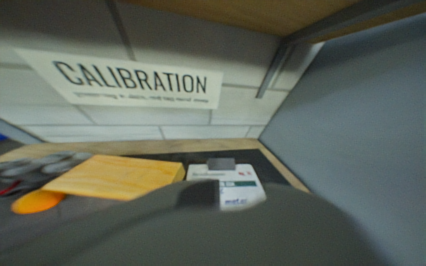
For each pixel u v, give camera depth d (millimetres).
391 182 159
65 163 208
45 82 220
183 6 153
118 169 190
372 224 177
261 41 223
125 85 242
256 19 167
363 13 114
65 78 215
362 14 114
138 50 204
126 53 204
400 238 152
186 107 312
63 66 200
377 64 169
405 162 148
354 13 120
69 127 311
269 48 235
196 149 375
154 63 224
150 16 174
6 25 159
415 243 142
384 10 106
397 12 126
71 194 206
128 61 210
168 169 198
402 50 149
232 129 432
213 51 223
